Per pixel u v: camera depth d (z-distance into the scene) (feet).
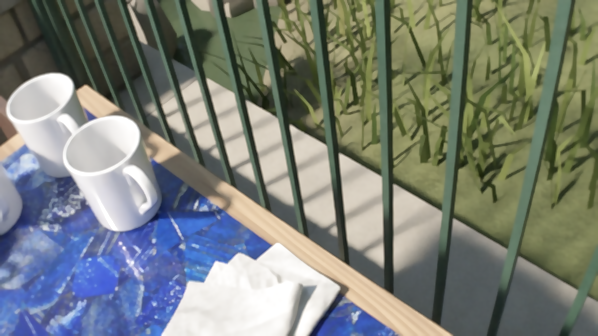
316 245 2.076
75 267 2.117
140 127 2.566
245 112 4.131
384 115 3.061
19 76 6.005
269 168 6.031
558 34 2.064
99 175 1.968
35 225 2.267
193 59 4.136
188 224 2.190
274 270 2.017
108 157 2.255
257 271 2.015
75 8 6.145
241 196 2.254
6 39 5.671
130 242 2.165
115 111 2.655
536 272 4.929
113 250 2.149
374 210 5.552
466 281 4.962
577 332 4.529
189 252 2.109
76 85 6.351
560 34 2.058
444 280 3.671
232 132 6.422
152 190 1.974
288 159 4.063
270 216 2.178
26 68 6.047
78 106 2.317
